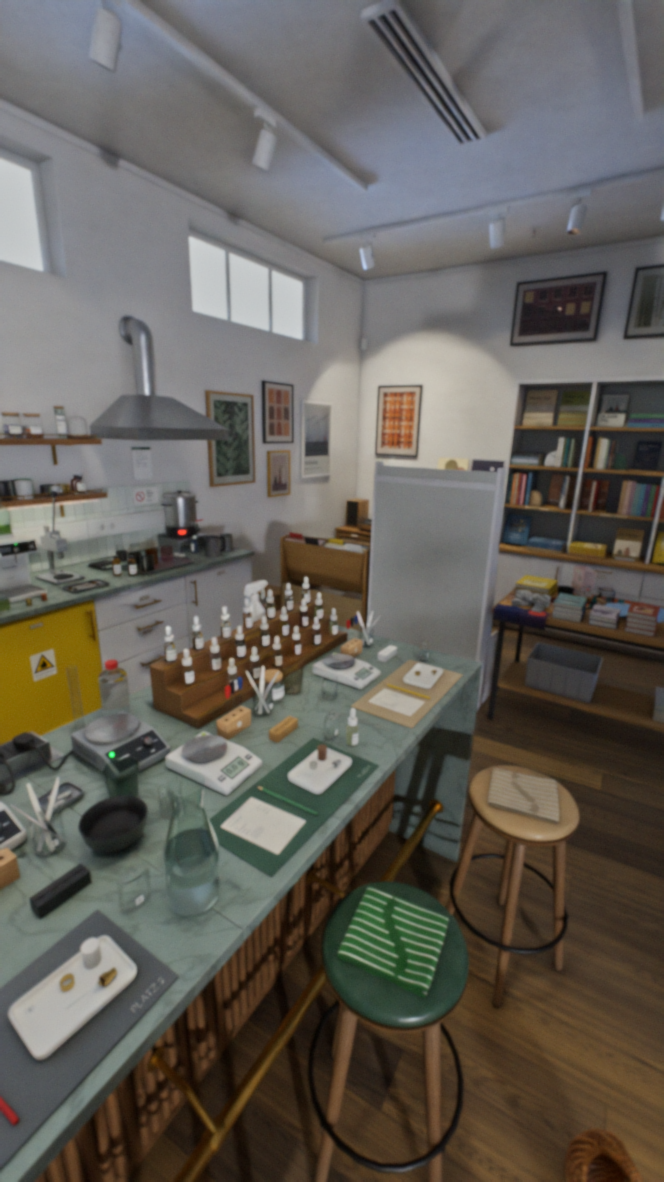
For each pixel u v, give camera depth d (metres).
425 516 3.129
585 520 4.574
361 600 3.542
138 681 2.973
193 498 3.438
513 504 4.633
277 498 4.657
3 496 2.554
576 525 4.543
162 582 2.988
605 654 4.294
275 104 2.409
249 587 1.918
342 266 4.757
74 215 2.780
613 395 4.207
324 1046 1.511
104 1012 0.742
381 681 1.756
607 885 2.079
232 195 3.363
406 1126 1.341
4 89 2.352
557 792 1.610
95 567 3.021
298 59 2.113
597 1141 1.250
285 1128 1.331
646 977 1.728
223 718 1.416
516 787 1.635
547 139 2.636
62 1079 0.665
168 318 3.379
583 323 4.224
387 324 5.147
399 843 2.264
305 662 1.853
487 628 3.196
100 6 1.871
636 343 4.080
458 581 3.112
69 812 1.127
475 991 1.671
